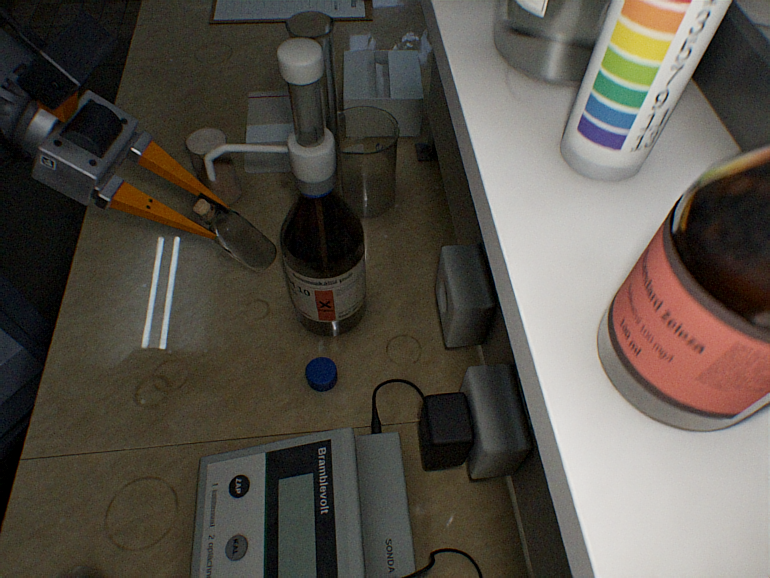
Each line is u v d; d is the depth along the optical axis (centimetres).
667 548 13.6
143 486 57.9
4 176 195.5
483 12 27.3
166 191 81.7
